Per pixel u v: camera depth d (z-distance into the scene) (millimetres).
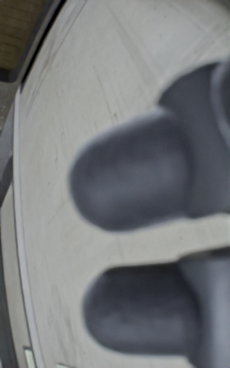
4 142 1540
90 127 490
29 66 1068
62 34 746
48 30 902
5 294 1469
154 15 358
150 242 323
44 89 801
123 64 418
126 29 423
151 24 362
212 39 262
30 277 725
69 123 580
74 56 618
